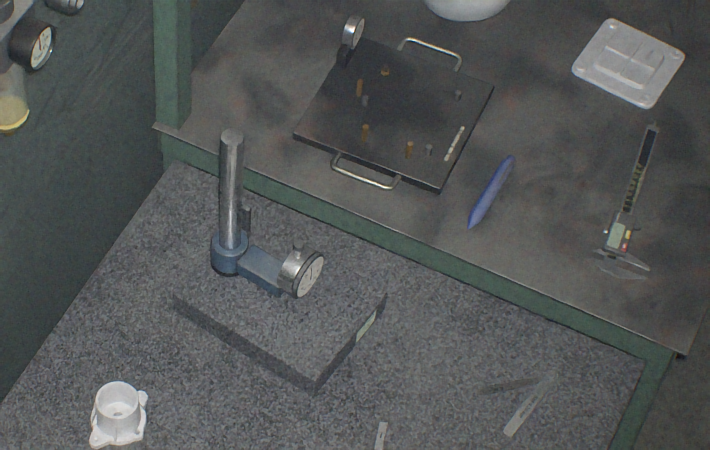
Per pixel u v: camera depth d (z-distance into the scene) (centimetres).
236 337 190.5
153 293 197.6
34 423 187.0
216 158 211.5
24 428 186.6
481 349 193.6
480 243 202.6
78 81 191.7
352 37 210.7
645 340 196.0
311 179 208.0
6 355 205.4
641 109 215.8
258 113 214.3
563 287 199.0
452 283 199.1
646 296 198.3
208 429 186.9
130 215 226.5
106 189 214.1
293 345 188.9
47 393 189.3
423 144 208.8
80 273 217.8
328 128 210.1
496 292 203.5
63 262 210.5
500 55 220.9
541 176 208.9
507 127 213.5
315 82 217.5
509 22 224.5
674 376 291.1
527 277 199.7
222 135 177.1
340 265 195.5
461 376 191.4
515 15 225.3
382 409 188.7
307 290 188.3
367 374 191.4
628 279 199.6
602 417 188.4
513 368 192.1
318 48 221.1
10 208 188.5
